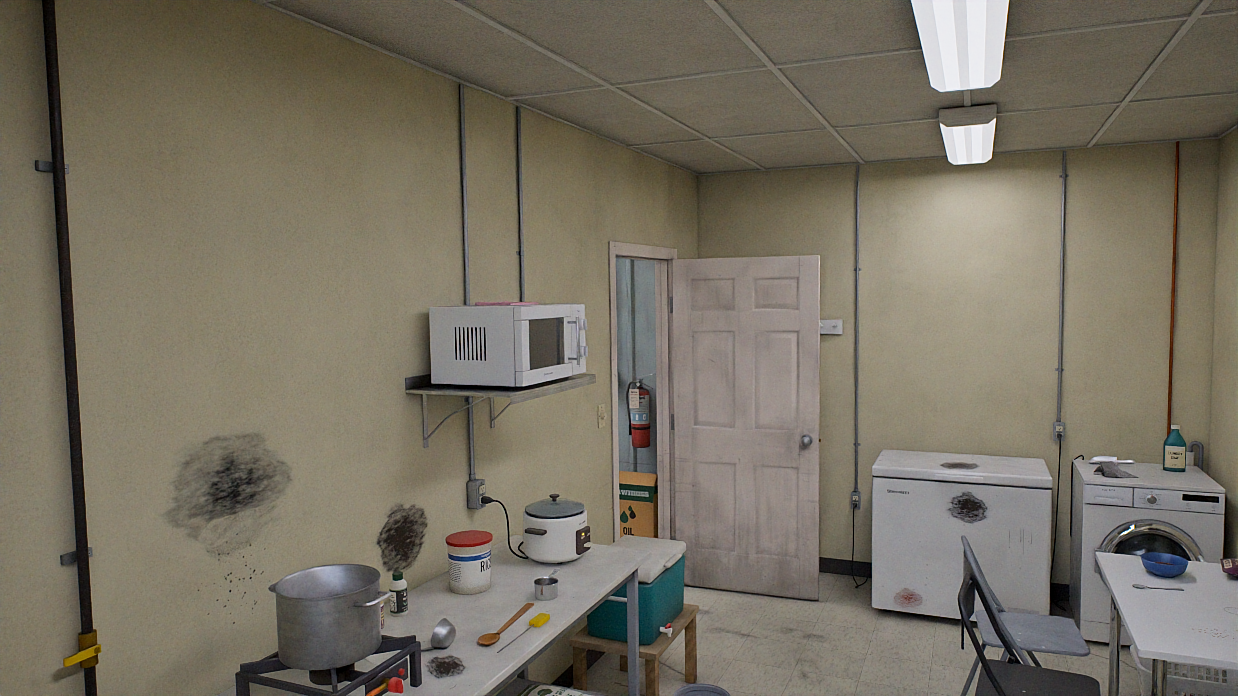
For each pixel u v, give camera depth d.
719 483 5.002
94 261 1.751
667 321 5.080
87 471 1.743
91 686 1.723
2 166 1.584
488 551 2.725
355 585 2.098
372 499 2.570
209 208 2.011
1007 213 4.784
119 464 1.808
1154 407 4.567
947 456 4.809
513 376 2.636
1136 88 3.212
